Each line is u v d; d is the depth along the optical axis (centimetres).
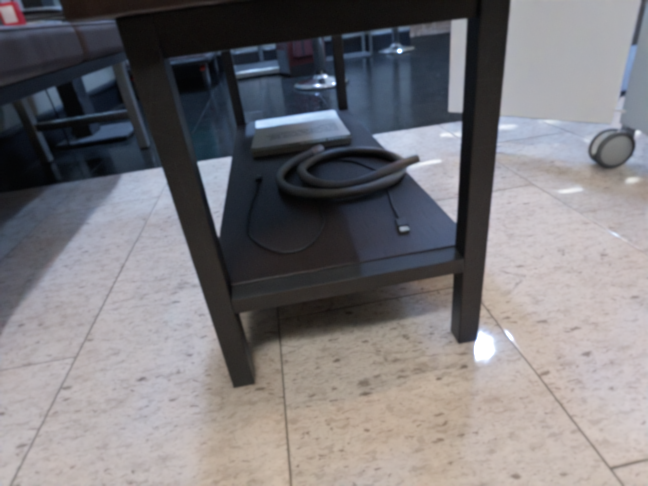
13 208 118.5
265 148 88.9
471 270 48.4
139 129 156.1
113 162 148.3
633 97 88.7
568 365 49.3
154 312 67.8
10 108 154.5
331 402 48.7
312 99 206.8
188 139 37.8
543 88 100.9
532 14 95.6
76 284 78.1
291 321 62.1
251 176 78.6
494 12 35.1
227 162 132.9
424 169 108.9
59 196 123.0
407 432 44.2
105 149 166.2
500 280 64.9
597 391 45.8
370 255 49.8
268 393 50.8
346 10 33.9
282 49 272.0
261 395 50.7
